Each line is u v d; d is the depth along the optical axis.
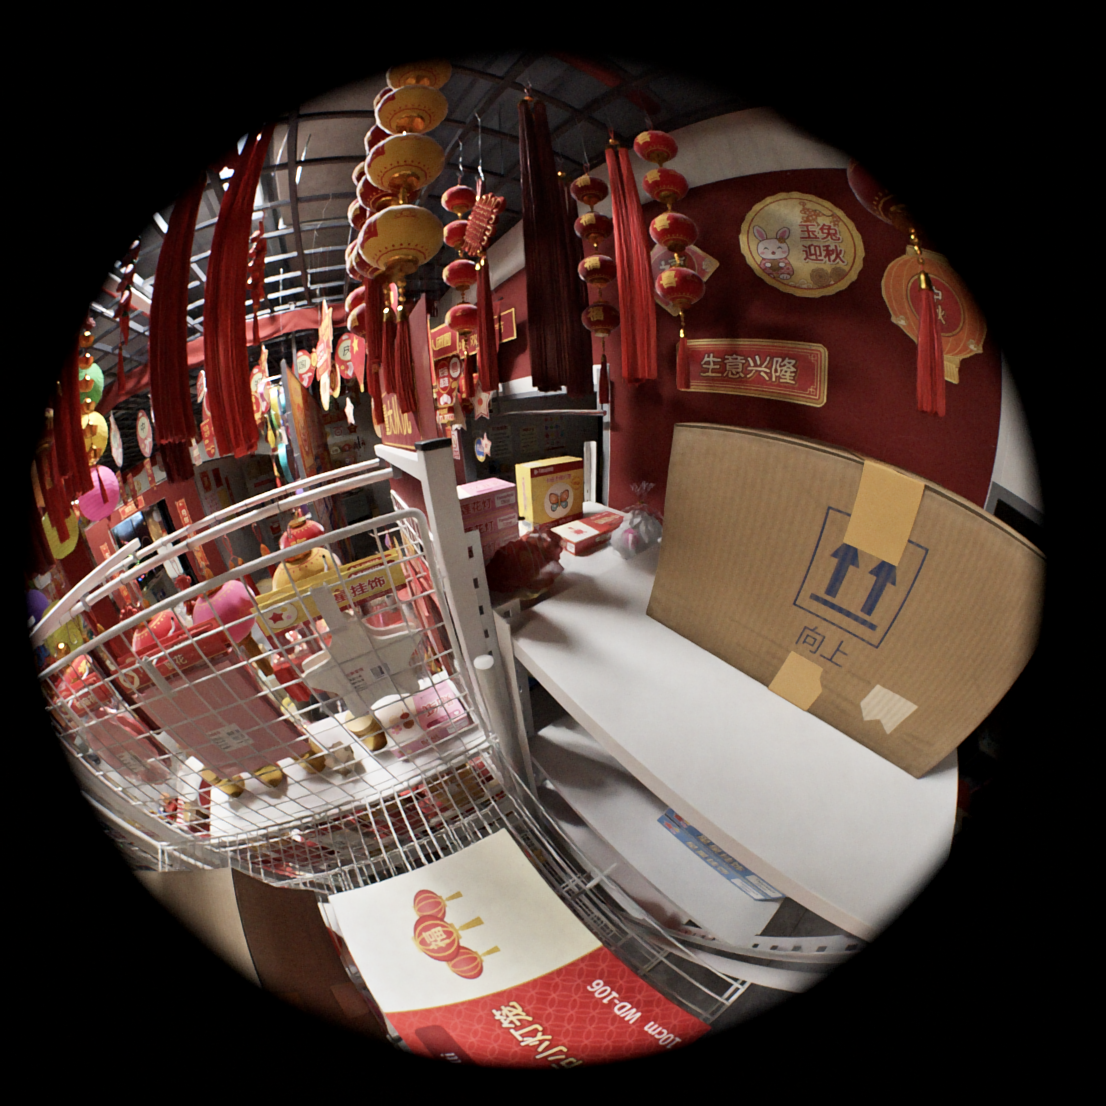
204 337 0.192
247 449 0.349
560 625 0.326
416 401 0.334
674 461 0.238
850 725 0.133
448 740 0.564
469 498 0.781
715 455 0.203
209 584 0.164
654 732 0.199
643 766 0.176
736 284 0.488
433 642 0.529
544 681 0.278
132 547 0.287
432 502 0.272
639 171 0.411
